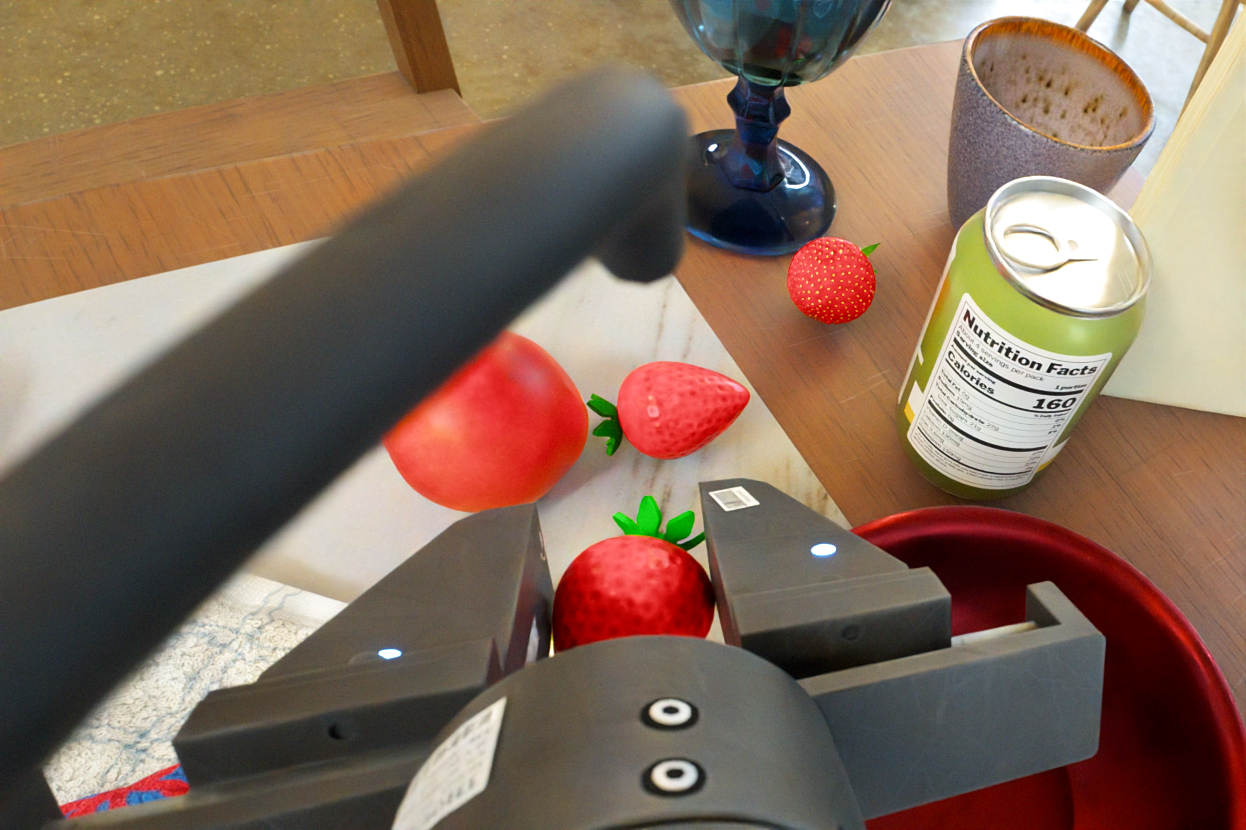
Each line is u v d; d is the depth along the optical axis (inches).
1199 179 11.58
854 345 14.35
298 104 26.66
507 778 3.64
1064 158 13.49
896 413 13.15
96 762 8.23
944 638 5.89
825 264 13.09
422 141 13.53
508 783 3.61
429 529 10.73
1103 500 14.47
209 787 4.36
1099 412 15.40
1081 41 15.12
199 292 11.22
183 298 11.11
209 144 25.03
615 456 12.01
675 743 3.82
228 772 4.40
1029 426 11.53
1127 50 78.23
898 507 13.12
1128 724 11.72
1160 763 11.36
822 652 5.55
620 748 3.74
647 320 13.25
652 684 4.19
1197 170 11.45
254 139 25.58
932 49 19.09
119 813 4.40
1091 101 15.72
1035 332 10.16
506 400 9.90
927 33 69.51
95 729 8.35
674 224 2.30
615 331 12.98
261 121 25.95
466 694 4.74
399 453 9.78
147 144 24.39
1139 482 14.91
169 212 11.63
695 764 3.71
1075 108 15.92
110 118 43.19
